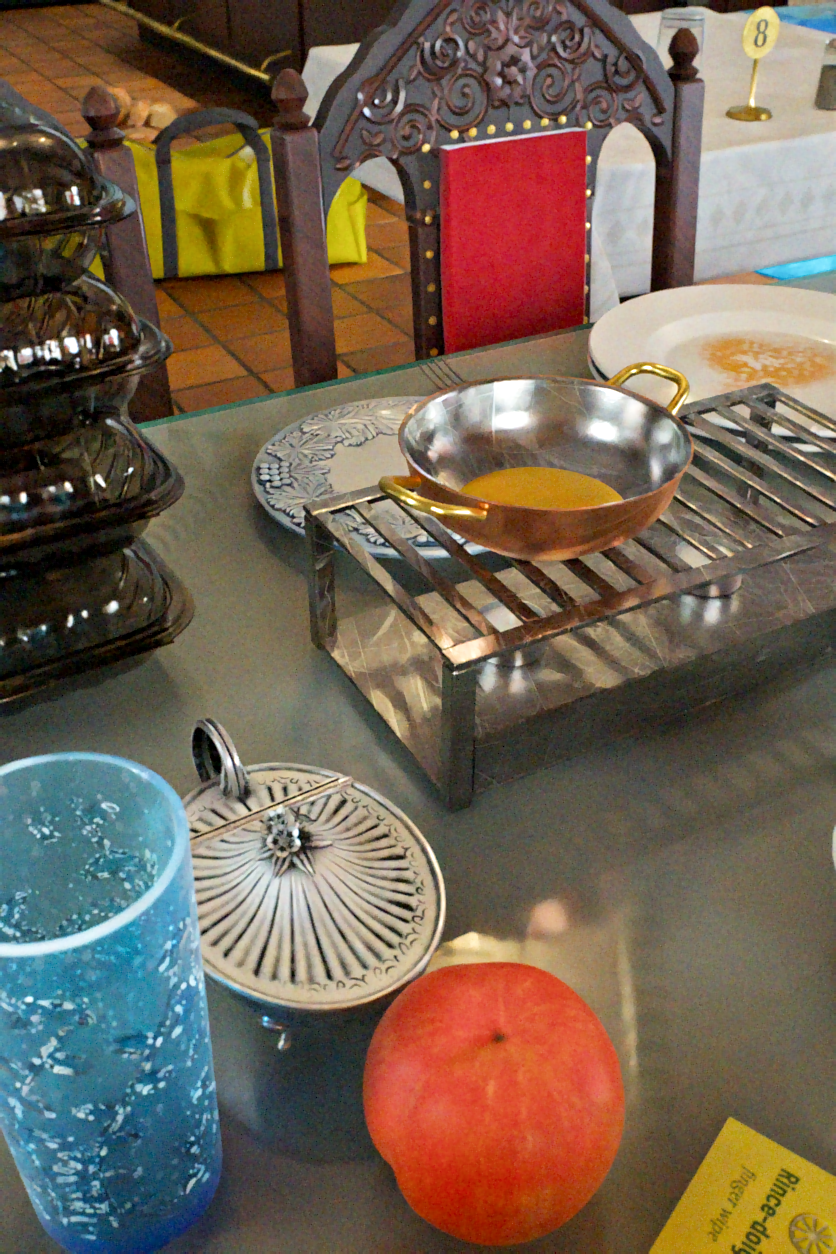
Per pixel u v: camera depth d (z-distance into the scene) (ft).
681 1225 1.301
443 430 1.987
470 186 3.603
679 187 3.974
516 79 3.551
